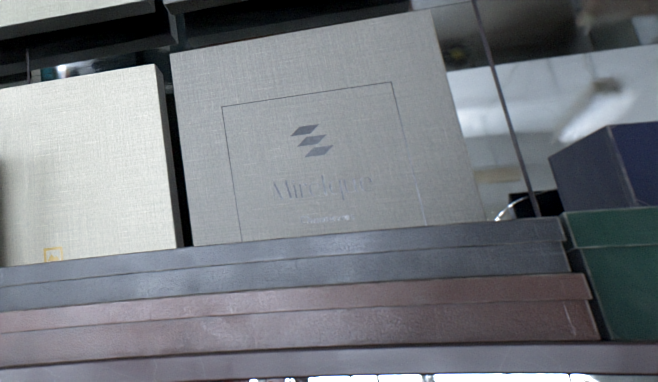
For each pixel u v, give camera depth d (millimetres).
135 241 952
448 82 899
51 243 982
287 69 961
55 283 759
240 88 973
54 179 1007
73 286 753
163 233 945
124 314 712
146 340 703
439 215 861
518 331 628
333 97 934
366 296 661
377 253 675
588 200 749
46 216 995
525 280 634
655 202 667
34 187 1012
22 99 1057
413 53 921
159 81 1026
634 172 677
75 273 753
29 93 1057
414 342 644
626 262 640
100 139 1006
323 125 927
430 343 642
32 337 733
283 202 915
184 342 693
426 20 928
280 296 679
